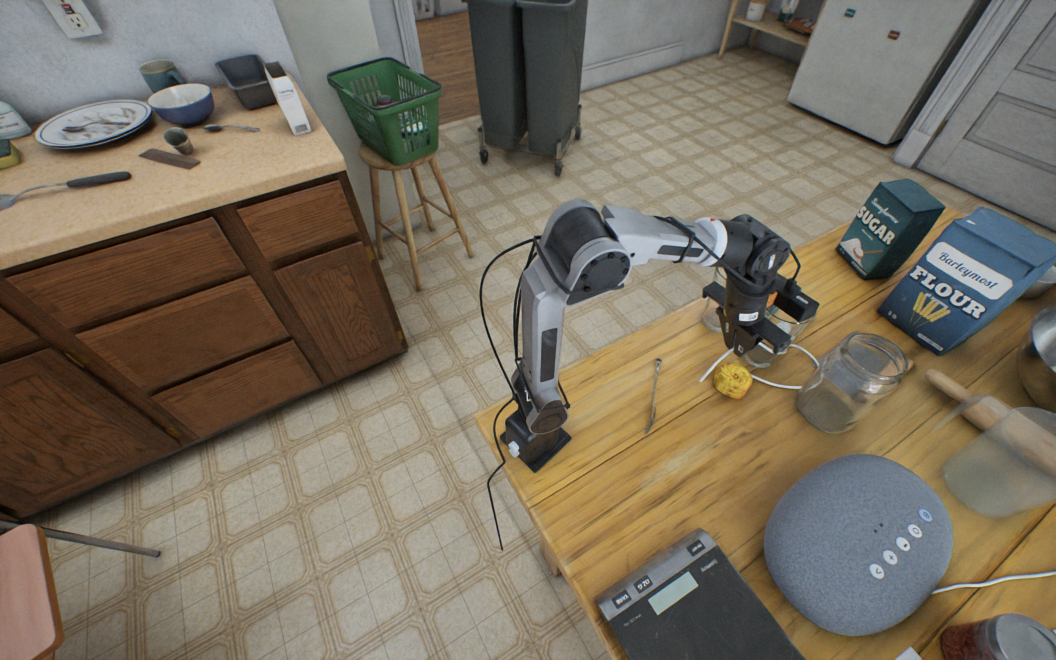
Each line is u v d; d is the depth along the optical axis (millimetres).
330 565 1367
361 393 1759
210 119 1283
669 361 887
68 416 1226
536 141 2630
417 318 2009
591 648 1226
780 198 2565
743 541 673
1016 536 673
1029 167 2321
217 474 1555
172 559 1383
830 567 590
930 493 656
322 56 1704
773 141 2981
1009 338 914
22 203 1025
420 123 1743
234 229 1146
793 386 840
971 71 2348
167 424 1425
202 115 1232
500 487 1514
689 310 973
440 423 1671
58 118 1235
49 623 691
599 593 631
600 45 3359
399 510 1469
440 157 2900
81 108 1272
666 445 773
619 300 2065
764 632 577
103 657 1226
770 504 707
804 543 611
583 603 628
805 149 2910
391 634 1252
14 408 1139
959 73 2394
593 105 3356
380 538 1415
